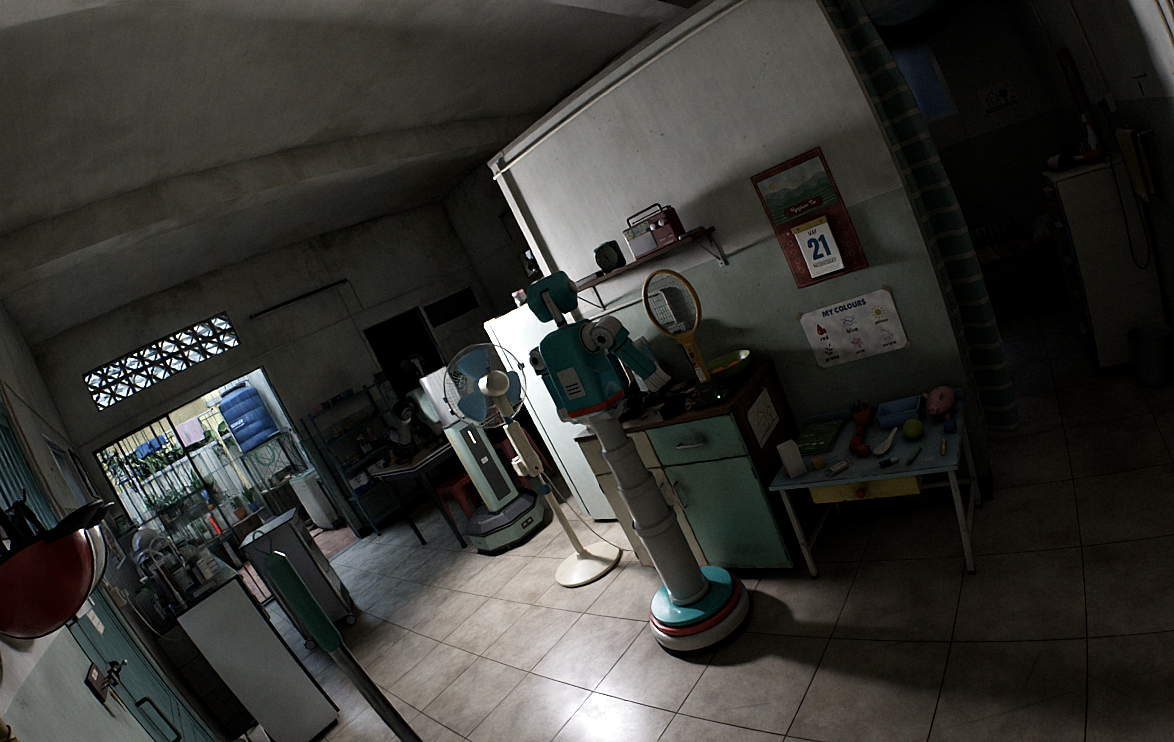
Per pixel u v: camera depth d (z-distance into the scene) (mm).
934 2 2516
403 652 2788
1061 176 1813
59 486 1967
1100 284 1883
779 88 1628
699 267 2138
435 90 3792
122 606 1774
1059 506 1548
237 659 2066
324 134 3550
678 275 1812
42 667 665
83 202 2377
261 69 2389
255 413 7238
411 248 6606
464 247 7178
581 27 3795
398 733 652
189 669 2205
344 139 3798
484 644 2548
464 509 4017
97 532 873
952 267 1729
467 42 3284
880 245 1681
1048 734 912
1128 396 1790
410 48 3014
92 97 1712
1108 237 1780
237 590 2147
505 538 3524
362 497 5291
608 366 1791
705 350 2302
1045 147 3038
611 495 2403
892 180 1560
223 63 2145
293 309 5417
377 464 5684
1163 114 1077
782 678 1562
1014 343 2822
